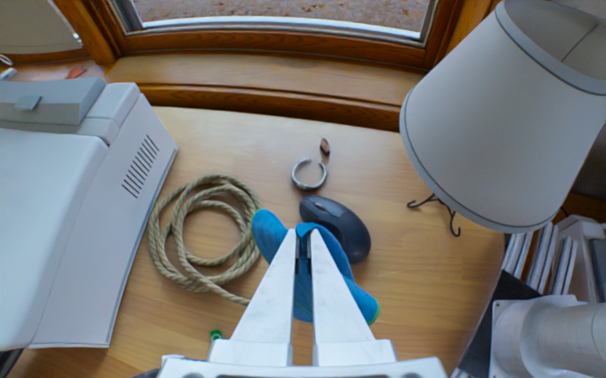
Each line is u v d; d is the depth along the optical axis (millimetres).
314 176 534
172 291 445
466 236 473
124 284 439
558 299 309
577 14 200
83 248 339
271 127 589
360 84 601
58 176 318
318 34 606
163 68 657
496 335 351
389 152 554
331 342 83
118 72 669
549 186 226
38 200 302
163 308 432
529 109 192
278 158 554
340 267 255
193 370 58
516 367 294
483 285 433
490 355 350
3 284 251
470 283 436
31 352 383
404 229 484
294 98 596
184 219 502
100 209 370
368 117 605
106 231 387
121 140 395
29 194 307
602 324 198
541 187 228
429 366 59
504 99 206
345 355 76
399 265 457
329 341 83
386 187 520
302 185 507
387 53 609
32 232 281
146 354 396
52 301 280
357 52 625
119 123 383
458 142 257
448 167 275
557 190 232
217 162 554
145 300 437
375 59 632
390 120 599
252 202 495
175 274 439
